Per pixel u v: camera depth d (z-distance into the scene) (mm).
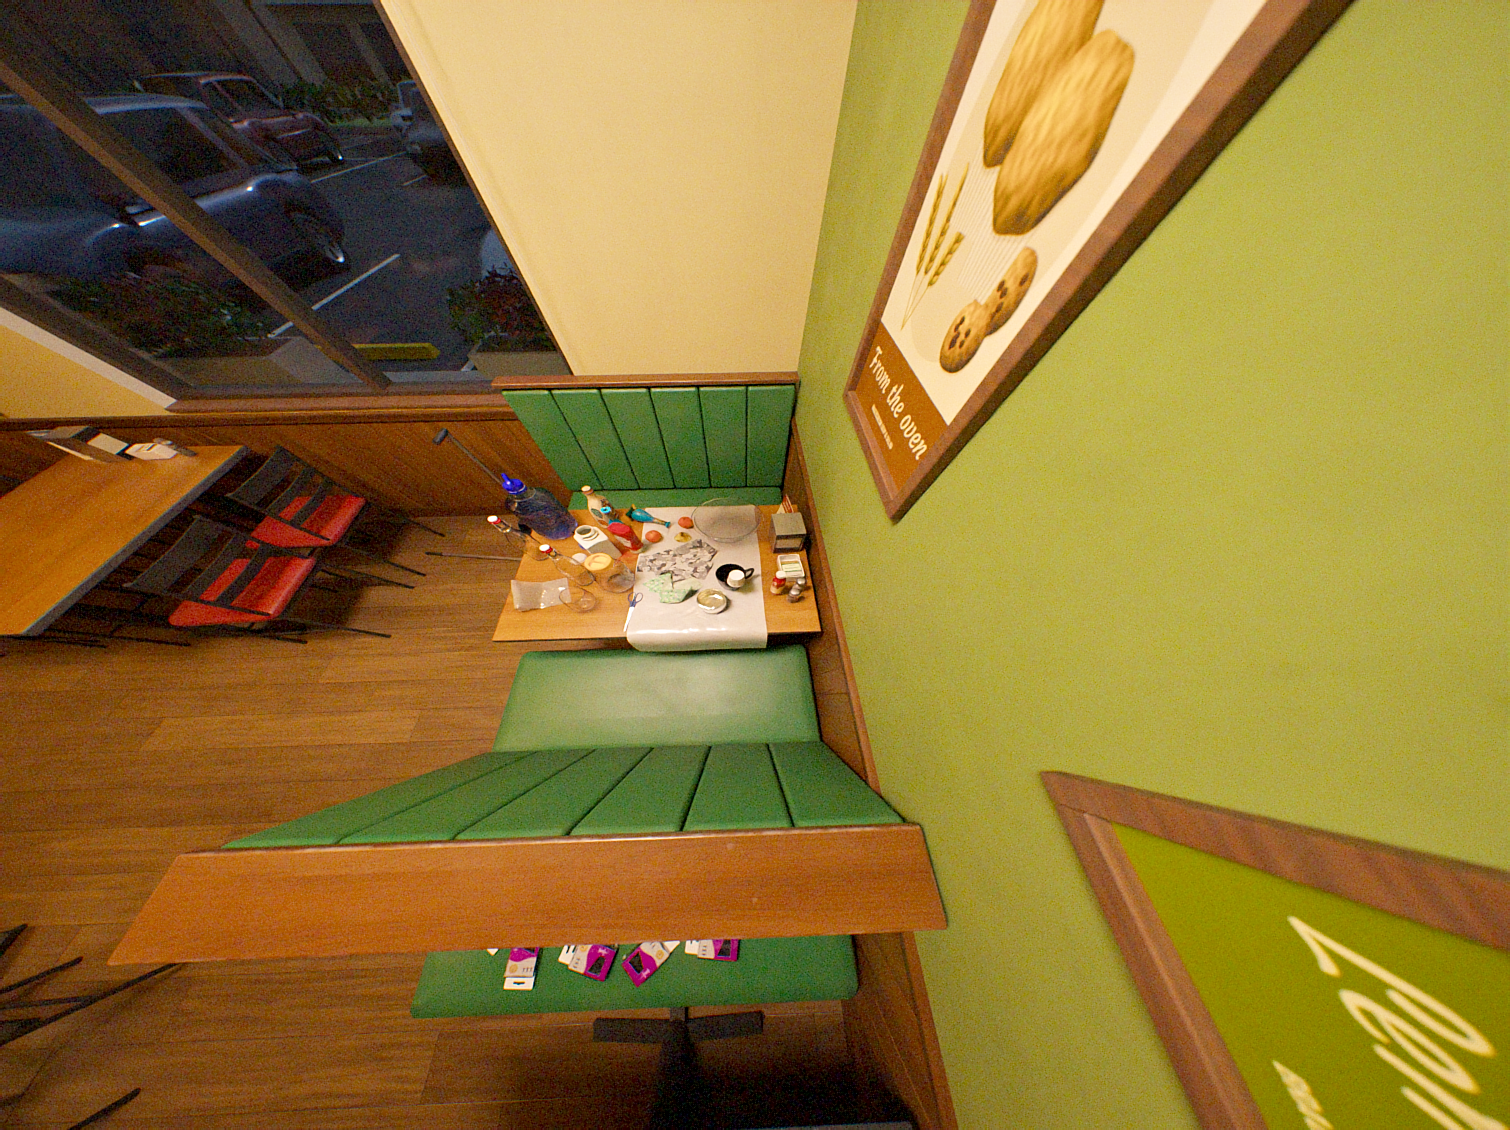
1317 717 161
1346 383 150
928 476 447
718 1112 972
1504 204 118
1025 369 302
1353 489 149
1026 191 295
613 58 670
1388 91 137
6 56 687
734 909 466
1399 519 139
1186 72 192
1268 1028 179
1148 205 202
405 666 1684
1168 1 198
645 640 1029
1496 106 118
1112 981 260
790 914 463
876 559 660
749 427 1412
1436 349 130
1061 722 292
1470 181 123
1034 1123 342
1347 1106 156
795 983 818
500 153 780
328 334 1222
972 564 392
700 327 1157
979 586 383
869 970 804
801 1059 1023
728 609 1067
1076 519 271
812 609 1067
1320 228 154
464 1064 1020
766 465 1607
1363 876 139
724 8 625
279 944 449
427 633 1780
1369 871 138
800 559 1173
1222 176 183
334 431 1531
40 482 1396
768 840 506
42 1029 1059
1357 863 141
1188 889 209
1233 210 180
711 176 825
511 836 537
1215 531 193
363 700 1596
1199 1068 195
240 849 509
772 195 859
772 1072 1010
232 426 1487
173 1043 1043
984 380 332
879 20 546
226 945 448
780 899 471
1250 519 179
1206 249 191
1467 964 128
